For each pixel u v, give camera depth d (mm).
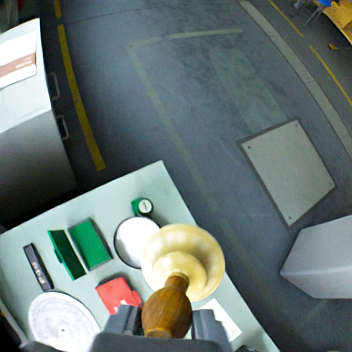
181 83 1621
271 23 2422
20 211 891
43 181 822
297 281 1335
